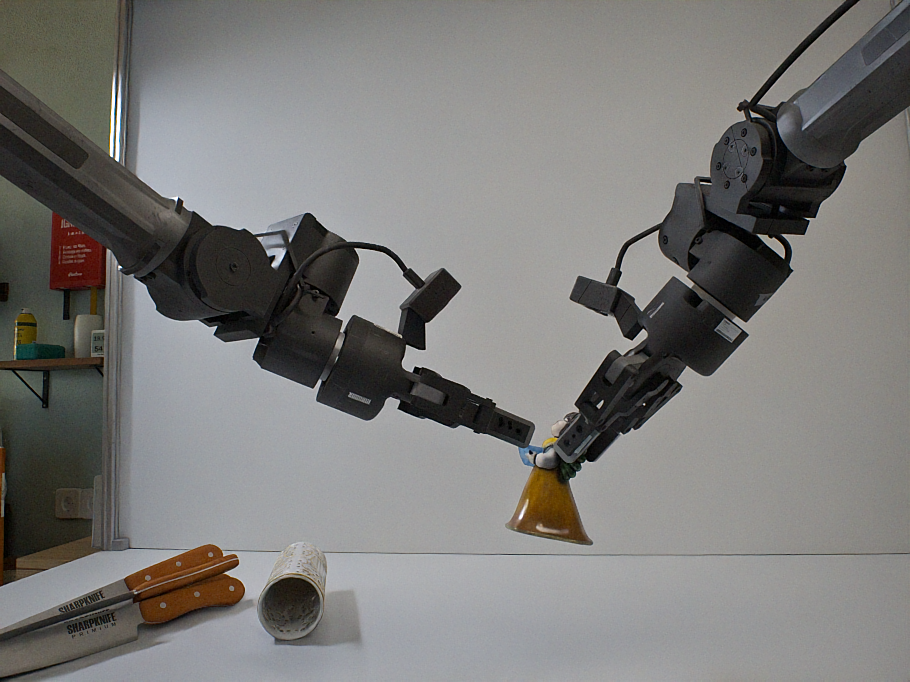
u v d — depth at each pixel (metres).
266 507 0.966
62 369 1.632
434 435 0.935
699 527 0.867
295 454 0.966
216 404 0.994
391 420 0.947
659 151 0.920
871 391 0.847
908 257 0.854
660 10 0.938
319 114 1.009
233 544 0.969
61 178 0.324
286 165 1.011
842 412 0.851
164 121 1.053
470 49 0.979
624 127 0.931
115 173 0.344
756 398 0.870
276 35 1.034
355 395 0.444
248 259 0.399
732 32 0.918
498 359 0.930
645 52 0.936
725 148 0.431
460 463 0.926
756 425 0.867
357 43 1.010
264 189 1.013
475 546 0.912
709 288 0.447
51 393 1.654
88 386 1.636
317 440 0.963
